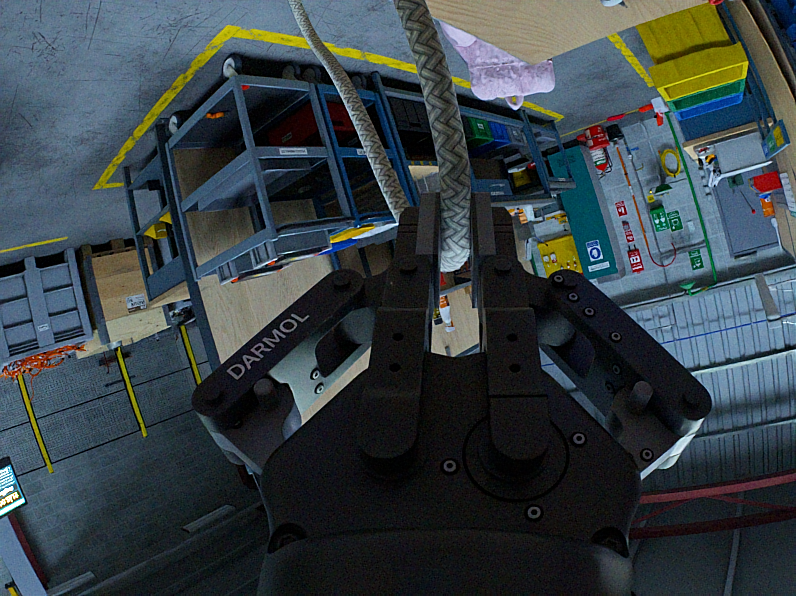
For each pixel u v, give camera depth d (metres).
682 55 1.631
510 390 0.106
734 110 2.325
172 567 9.048
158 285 2.657
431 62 0.143
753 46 1.668
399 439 0.097
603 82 3.936
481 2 0.543
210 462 10.780
